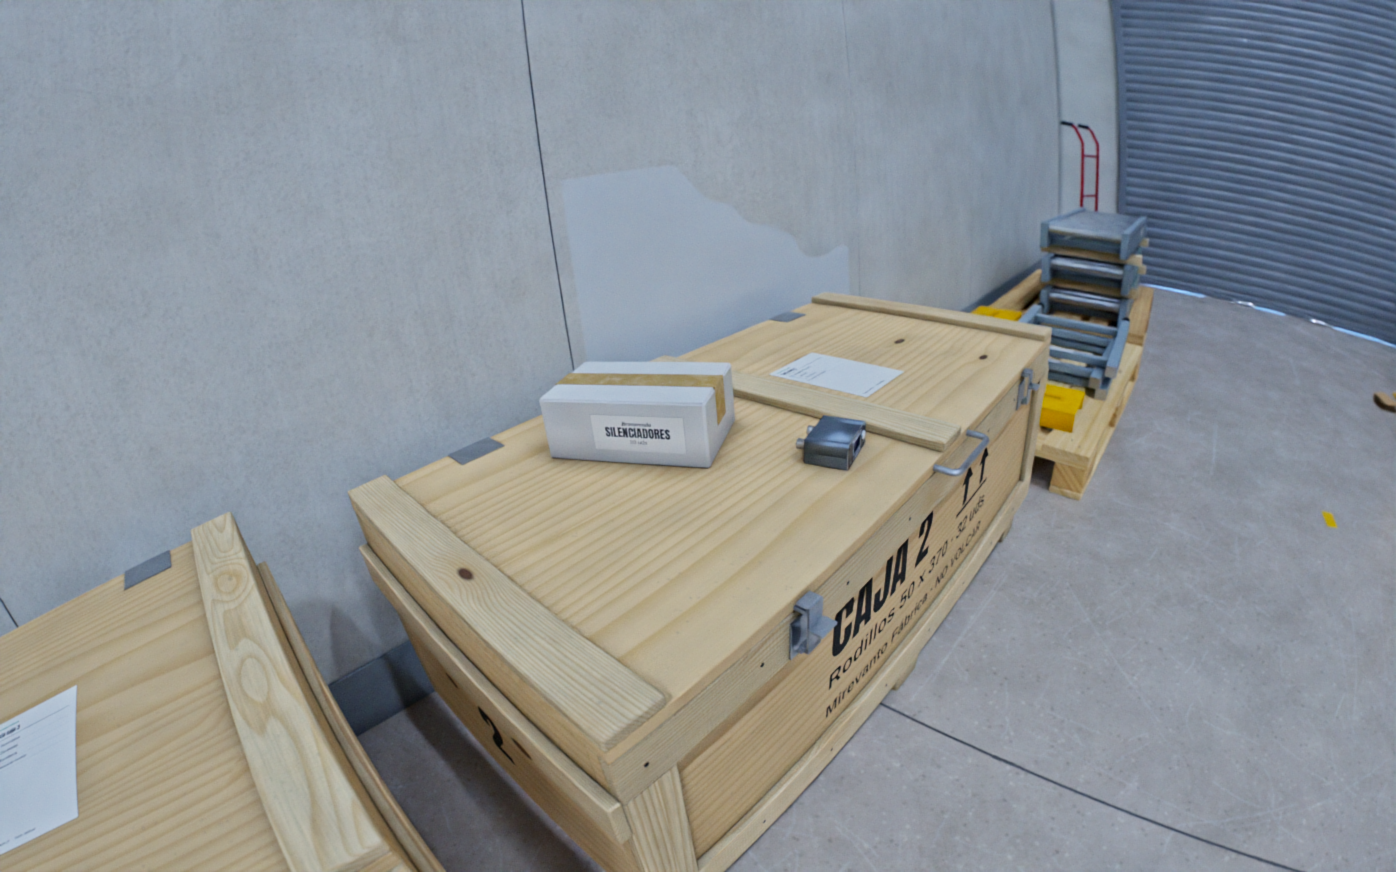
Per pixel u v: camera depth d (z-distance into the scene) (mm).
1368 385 1836
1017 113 2954
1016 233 3238
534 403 1194
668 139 1263
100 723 379
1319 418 1660
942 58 2131
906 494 756
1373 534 1028
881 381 1082
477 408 1105
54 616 520
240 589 562
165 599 567
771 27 1396
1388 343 2303
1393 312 2213
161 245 646
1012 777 829
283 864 293
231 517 712
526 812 890
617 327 1297
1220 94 2723
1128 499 1470
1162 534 1304
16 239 475
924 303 2400
